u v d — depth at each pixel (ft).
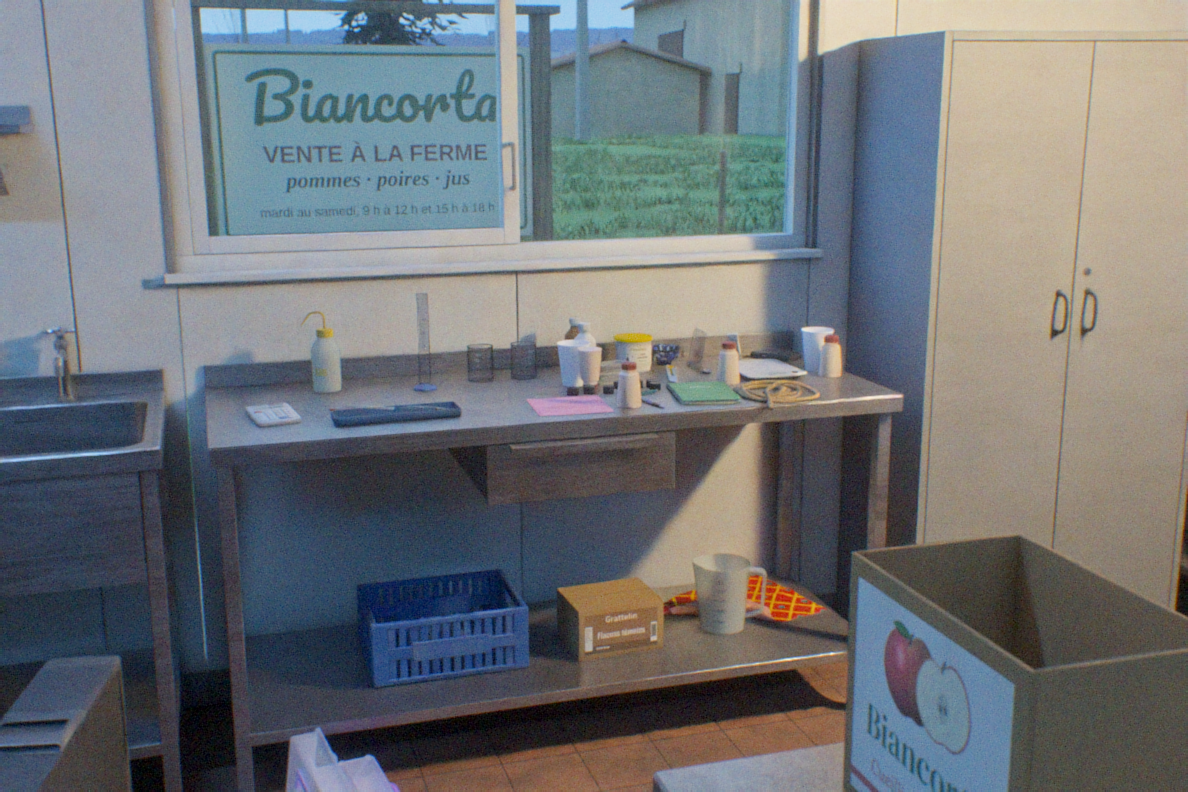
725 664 10.941
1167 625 3.809
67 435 10.548
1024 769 3.454
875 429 10.870
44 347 10.671
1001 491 11.969
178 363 11.007
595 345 11.375
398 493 11.823
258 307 11.099
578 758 10.697
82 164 10.458
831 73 12.180
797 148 12.349
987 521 11.996
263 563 11.596
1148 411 12.257
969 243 11.304
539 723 11.306
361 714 10.084
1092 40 11.250
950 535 11.909
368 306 11.373
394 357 11.493
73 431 10.556
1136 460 12.341
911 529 11.874
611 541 12.560
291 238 11.164
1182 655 3.522
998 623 4.525
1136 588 12.675
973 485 11.864
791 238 12.533
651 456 10.167
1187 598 14.133
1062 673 3.416
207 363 11.076
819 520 13.197
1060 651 4.301
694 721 11.328
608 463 10.072
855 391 10.812
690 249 12.251
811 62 12.202
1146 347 12.091
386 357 11.472
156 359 10.947
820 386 11.014
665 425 10.123
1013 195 11.329
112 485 9.104
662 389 10.933
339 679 10.703
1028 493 12.062
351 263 11.347
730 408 10.258
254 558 11.562
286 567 11.666
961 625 3.695
